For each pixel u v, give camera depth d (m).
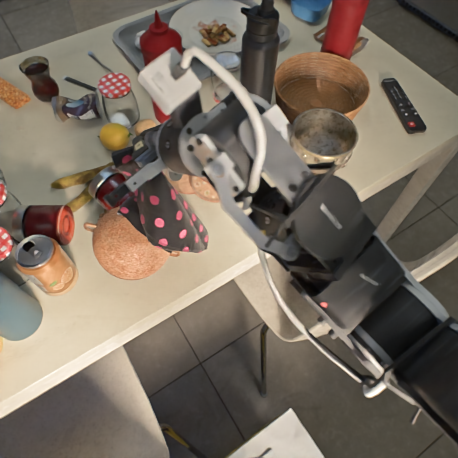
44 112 0.880
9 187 0.772
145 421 0.840
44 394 0.862
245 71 0.764
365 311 0.310
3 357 0.605
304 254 0.338
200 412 1.236
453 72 2.111
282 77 0.907
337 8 0.840
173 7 1.062
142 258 0.595
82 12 1.488
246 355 1.329
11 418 0.836
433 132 0.865
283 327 0.949
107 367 0.886
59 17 2.320
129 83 0.786
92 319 0.638
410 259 1.526
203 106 0.897
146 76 0.287
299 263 0.333
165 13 1.050
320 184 0.274
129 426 0.840
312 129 0.789
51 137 0.842
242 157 0.268
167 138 0.338
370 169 0.808
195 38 1.013
